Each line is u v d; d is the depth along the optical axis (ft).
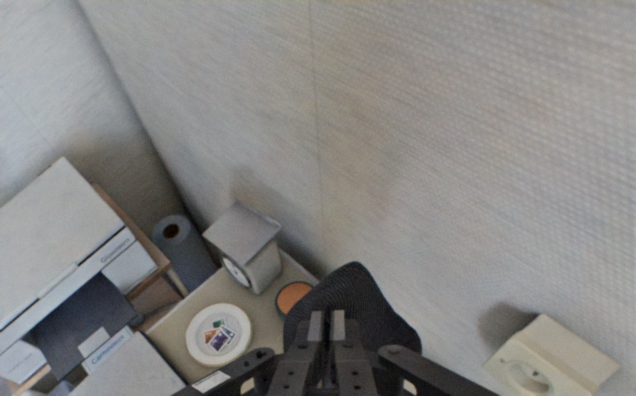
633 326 0.921
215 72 1.665
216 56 1.570
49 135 2.867
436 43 0.831
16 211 2.544
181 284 2.973
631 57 0.605
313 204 1.783
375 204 1.403
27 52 2.457
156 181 3.697
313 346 0.512
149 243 2.824
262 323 2.209
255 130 1.737
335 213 1.679
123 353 2.265
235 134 1.930
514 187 0.918
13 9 2.281
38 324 2.646
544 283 1.043
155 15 1.740
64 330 2.565
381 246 1.566
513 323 1.252
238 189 2.444
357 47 0.998
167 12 1.638
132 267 2.557
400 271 1.582
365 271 0.713
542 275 1.030
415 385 0.428
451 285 1.375
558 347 1.079
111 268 2.455
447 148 0.992
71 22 2.483
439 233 1.238
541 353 1.079
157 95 2.440
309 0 1.016
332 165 1.449
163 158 3.434
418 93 0.949
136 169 3.484
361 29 0.953
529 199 0.909
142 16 1.850
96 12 2.292
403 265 1.533
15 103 2.607
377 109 1.088
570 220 0.865
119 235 2.317
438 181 1.092
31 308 2.307
